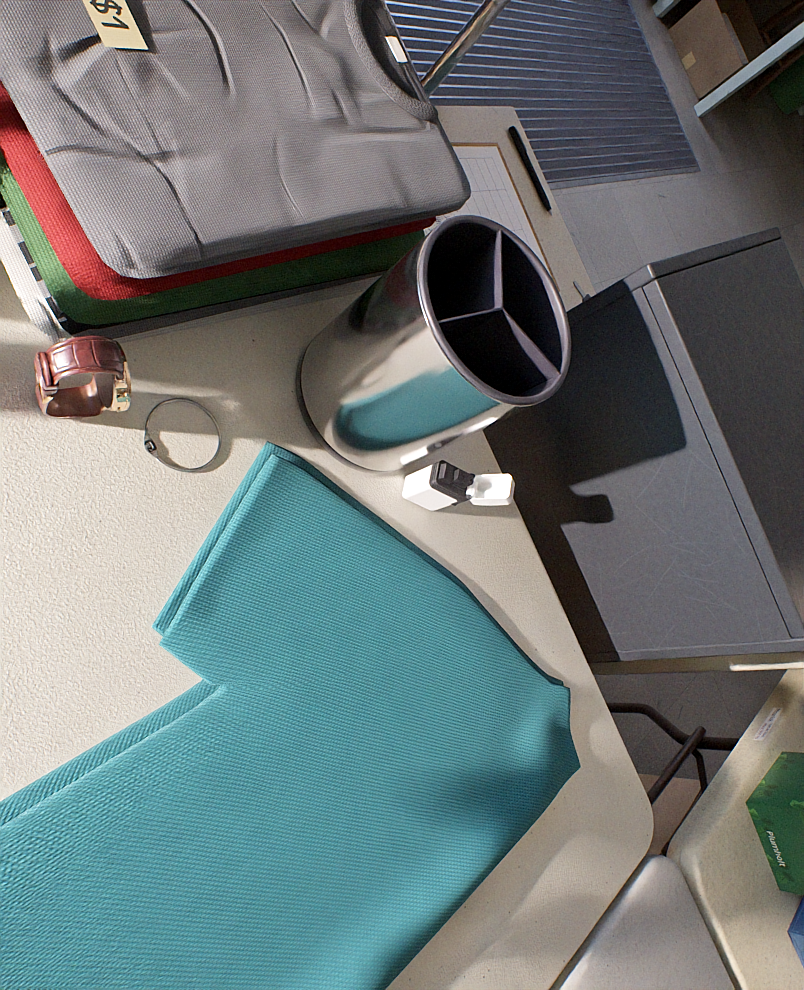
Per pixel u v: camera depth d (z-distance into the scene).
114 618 0.413
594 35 2.485
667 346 0.544
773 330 0.639
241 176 0.378
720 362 0.562
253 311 0.508
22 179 0.341
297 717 0.458
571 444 0.647
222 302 0.453
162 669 0.423
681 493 0.584
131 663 0.413
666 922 0.641
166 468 0.452
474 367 0.475
